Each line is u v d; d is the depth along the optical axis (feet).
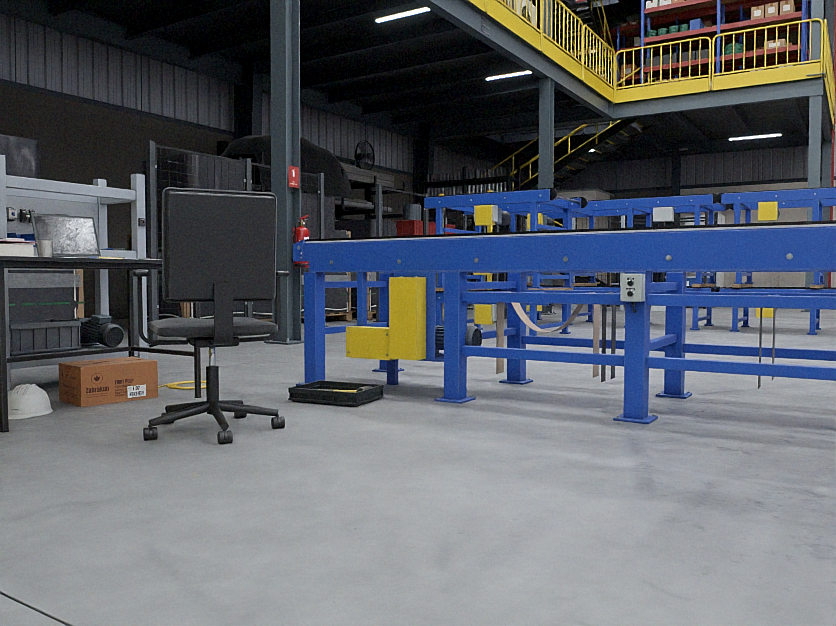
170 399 12.142
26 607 4.448
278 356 18.837
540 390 13.194
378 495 6.805
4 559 5.207
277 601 4.561
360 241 12.962
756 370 9.510
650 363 10.269
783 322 33.711
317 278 13.574
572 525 5.979
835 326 30.916
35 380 14.326
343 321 34.035
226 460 8.094
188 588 4.745
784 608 4.452
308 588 4.755
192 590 4.715
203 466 7.832
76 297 22.146
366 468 7.772
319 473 7.568
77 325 13.157
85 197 14.443
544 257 11.027
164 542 5.571
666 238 10.024
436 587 4.776
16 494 6.779
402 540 5.635
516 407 11.456
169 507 6.425
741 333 26.915
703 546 5.500
